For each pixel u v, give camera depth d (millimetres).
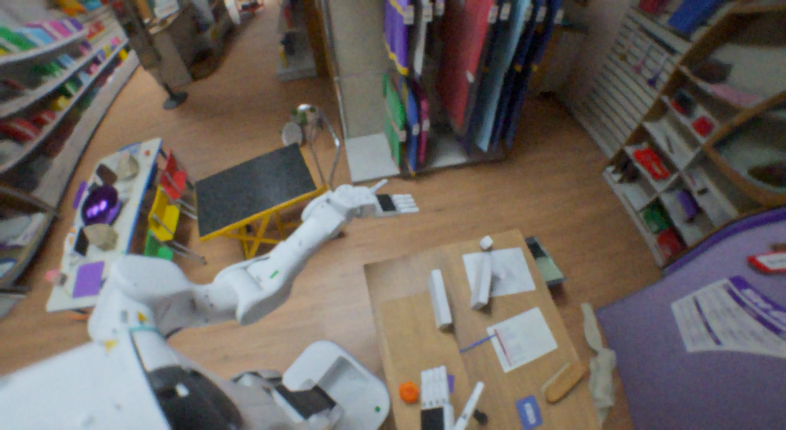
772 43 1030
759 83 1063
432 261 951
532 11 1241
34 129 2001
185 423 201
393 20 1302
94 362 136
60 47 2492
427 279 916
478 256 958
